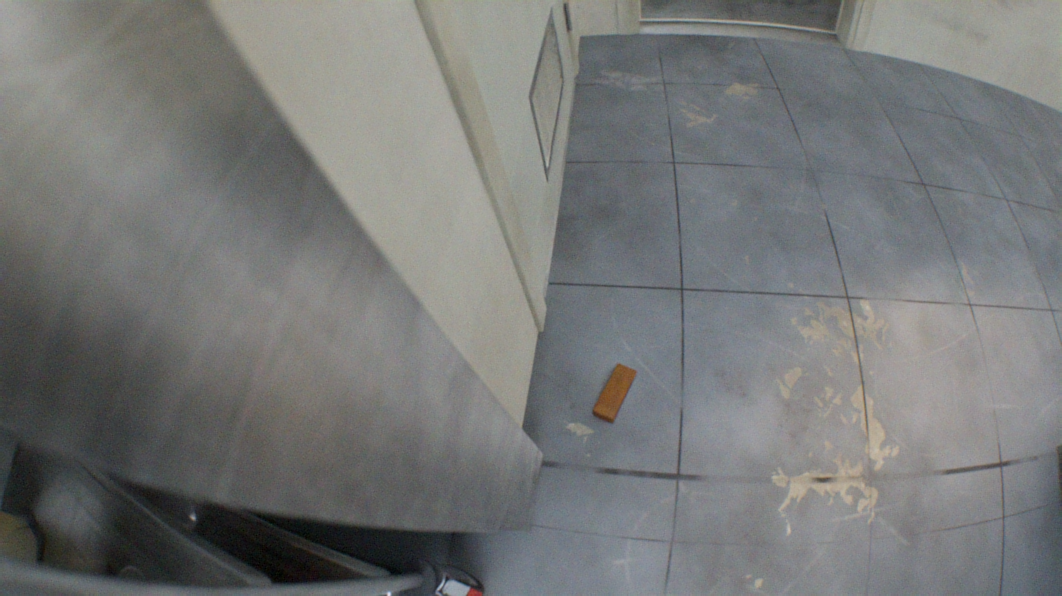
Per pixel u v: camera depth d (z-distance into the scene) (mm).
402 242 368
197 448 127
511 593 674
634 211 1045
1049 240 619
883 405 651
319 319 196
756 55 1288
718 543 632
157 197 110
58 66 67
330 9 242
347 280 216
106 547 344
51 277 77
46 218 74
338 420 211
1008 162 786
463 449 388
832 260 839
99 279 92
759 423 720
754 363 781
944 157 877
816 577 541
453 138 457
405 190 366
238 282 147
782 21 1330
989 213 743
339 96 267
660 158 1118
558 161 1114
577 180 1143
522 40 720
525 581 681
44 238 74
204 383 132
